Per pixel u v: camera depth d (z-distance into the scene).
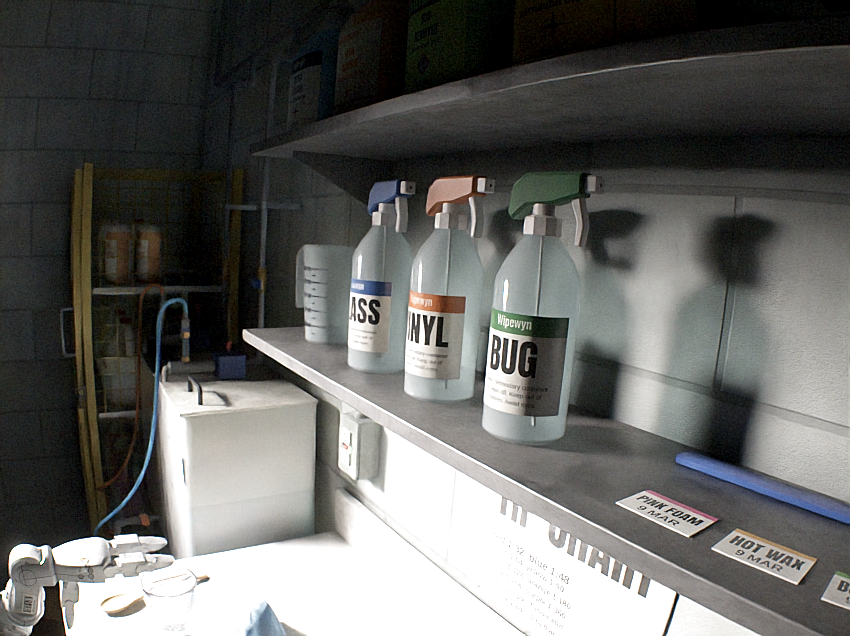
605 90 0.425
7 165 1.844
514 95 0.478
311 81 0.885
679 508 0.427
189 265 2.292
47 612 1.653
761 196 0.492
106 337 1.880
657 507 0.429
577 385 0.710
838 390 0.436
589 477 0.491
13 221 1.901
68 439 2.161
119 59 1.987
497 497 0.839
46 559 0.679
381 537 1.096
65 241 2.028
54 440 2.128
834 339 0.439
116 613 0.881
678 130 0.530
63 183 1.980
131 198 2.137
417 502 1.029
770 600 0.295
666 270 0.594
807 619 0.270
